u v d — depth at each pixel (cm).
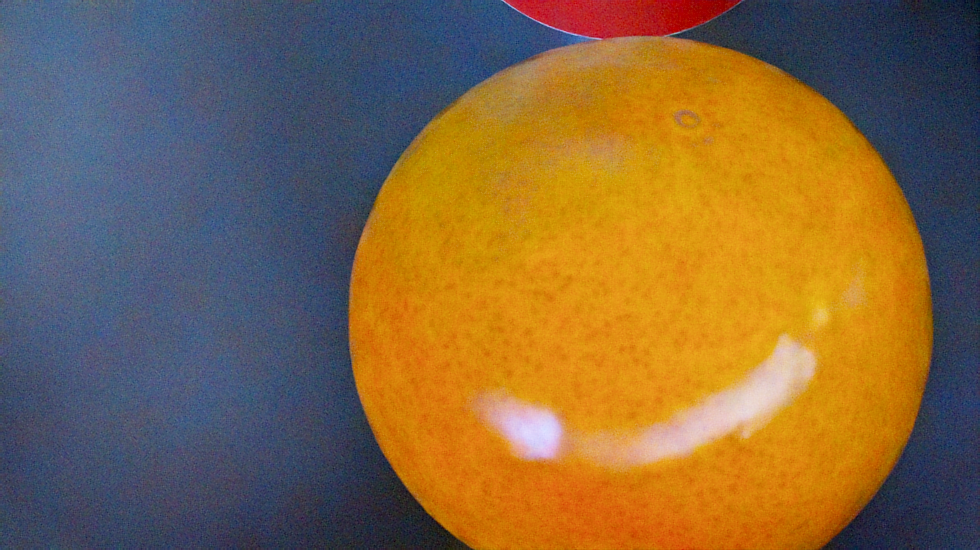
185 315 34.4
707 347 27.9
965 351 33.9
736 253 28.3
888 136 34.8
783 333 28.2
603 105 29.3
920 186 34.6
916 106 34.9
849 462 28.9
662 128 29.0
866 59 35.1
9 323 34.5
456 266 28.8
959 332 34.0
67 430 34.0
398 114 35.1
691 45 30.7
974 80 35.0
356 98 35.2
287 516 33.6
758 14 35.3
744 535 28.6
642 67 29.9
